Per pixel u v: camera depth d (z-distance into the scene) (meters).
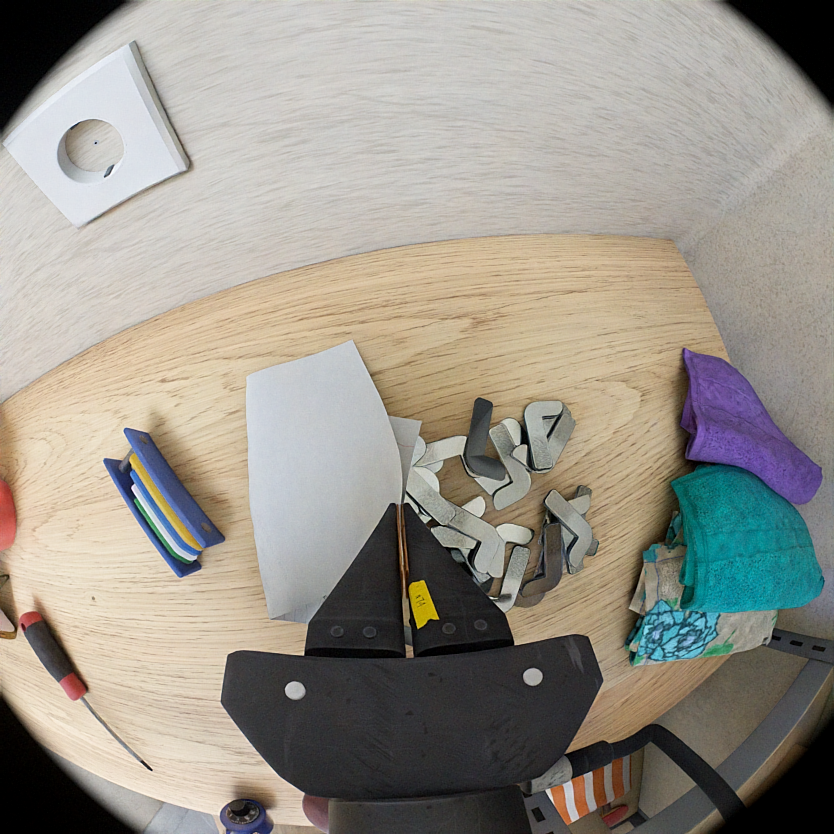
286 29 0.064
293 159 0.140
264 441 0.185
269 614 0.161
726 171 0.172
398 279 0.238
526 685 0.068
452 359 0.229
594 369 0.241
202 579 0.179
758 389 0.254
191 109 0.083
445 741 0.054
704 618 0.157
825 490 0.166
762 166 0.147
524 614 0.197
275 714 0.056
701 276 0.296
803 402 0.193
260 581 0.185
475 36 0.086
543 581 0.195
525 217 0.244
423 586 0.113
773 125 0.095
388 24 0.075
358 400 0.204
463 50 0.094
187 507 0.173
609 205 0.236
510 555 0.204
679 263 0.287
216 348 0.213
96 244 0.121
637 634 0.179
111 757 0.100
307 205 0.179
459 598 0.107
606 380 0.240
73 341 0.182
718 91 0.089
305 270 0.233
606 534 0.215
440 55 0.096
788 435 0.218
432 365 0.227
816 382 0.173
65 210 0.080
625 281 0.266
